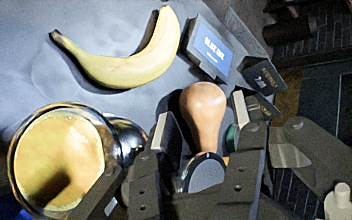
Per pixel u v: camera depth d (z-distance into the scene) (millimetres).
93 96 319
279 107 2433
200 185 309
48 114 178
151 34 384
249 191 86
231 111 499
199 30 427
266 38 2461
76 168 190
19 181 161
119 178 132
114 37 342
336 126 1967
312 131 104
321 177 94
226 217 78
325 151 92
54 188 178
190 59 432
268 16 2604
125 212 136
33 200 167
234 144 499
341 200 77
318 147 95
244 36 2250
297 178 1847
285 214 80
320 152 93
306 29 2170
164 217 97
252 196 84
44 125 177
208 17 473
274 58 2541
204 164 314
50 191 176
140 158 134
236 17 2192
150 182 110
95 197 123
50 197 176
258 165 94
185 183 293
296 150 111
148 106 373
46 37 283
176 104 408
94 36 323
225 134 483
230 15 2135
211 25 477
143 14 376
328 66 2258
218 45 457
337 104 2042
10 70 256
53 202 177
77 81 306
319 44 2250
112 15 342
